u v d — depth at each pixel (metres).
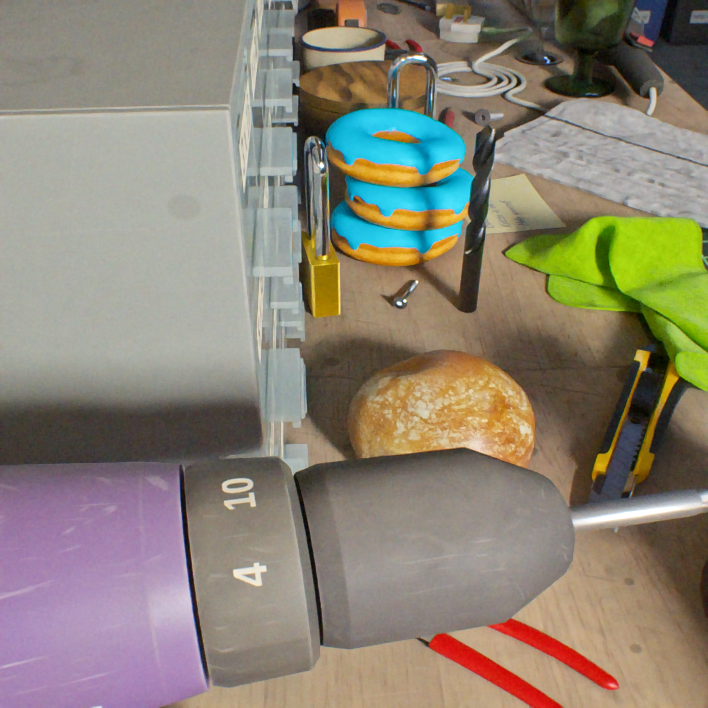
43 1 0.291
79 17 0.274
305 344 0.576
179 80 0.223
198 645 0.159
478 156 0.531
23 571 0.150
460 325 0.593
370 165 0.598
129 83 0.221
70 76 0.226
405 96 0.780
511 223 0.714
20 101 0.211
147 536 0.157
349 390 0.535
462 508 0.170
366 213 0.627
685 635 0.389
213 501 0.165
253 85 0.299
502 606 0.172
